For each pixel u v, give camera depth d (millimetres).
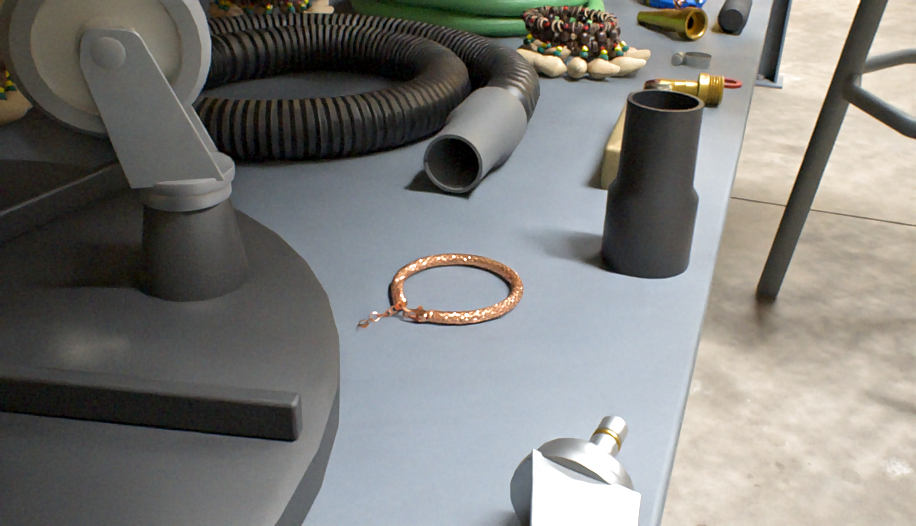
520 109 624
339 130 602
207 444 302
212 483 285
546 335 426
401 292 446
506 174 609
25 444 299
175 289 384
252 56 765
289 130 592
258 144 592
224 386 306
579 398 381
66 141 634
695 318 445
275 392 303
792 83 1596
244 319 375
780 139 1316
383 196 568
